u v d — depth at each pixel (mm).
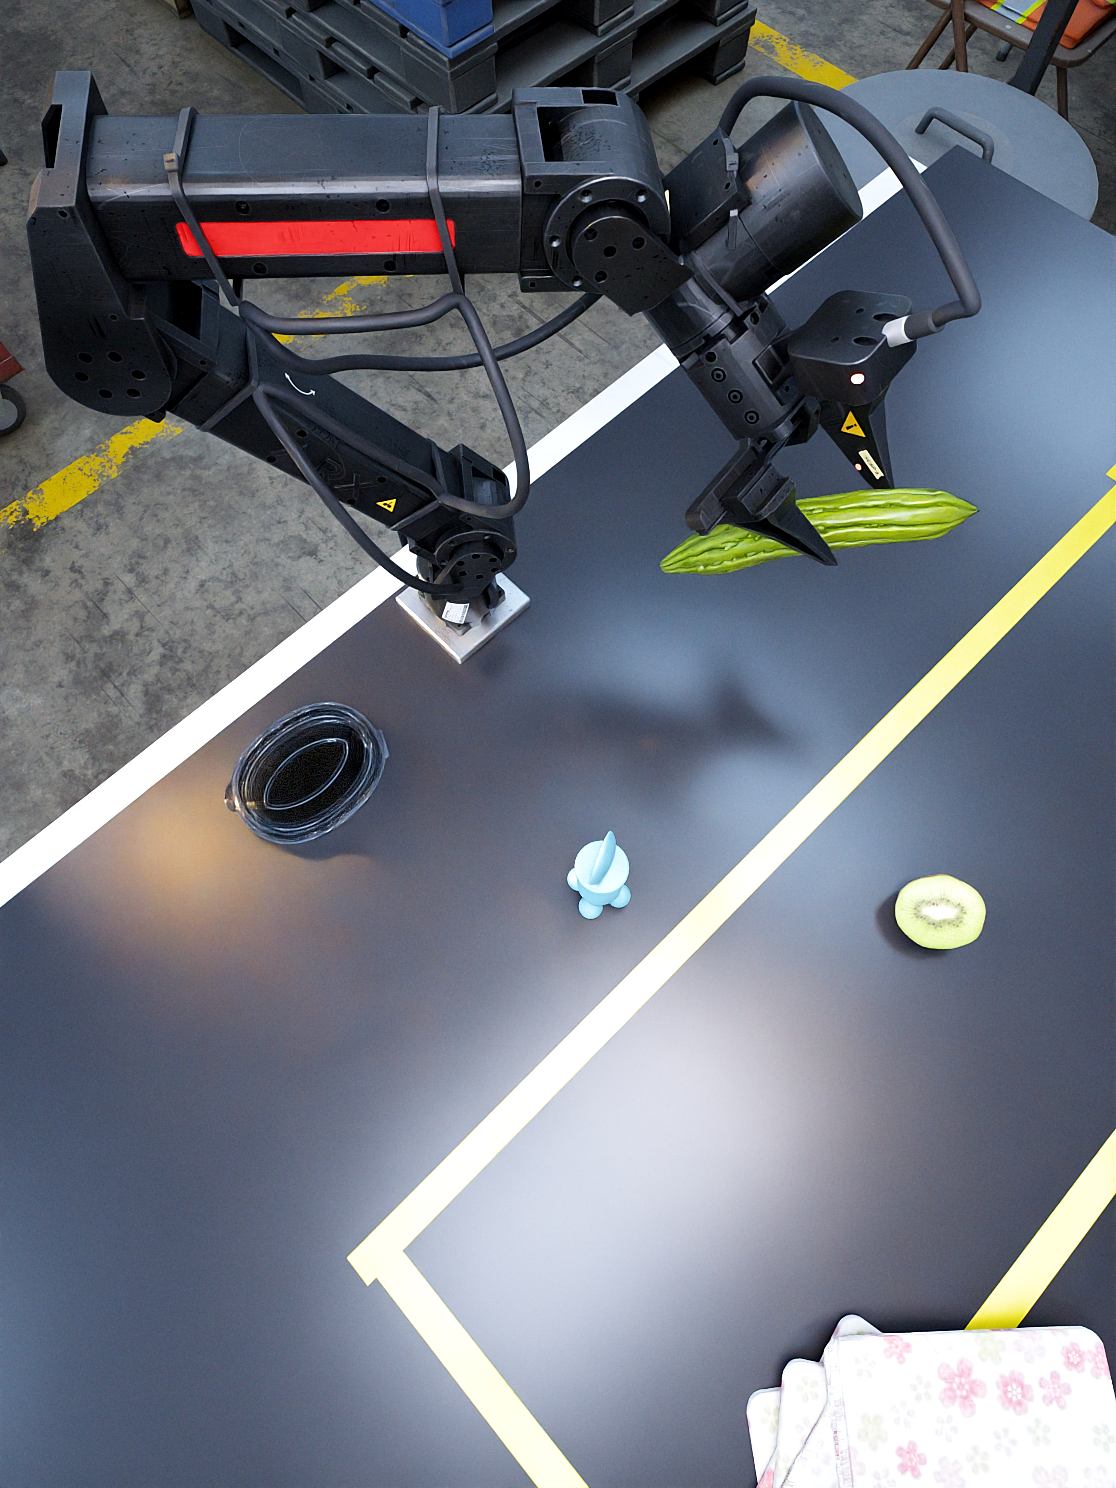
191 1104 607
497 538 614
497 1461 532
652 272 414
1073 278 877
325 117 385
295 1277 568
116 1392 547
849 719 706
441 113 395
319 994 633
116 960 644
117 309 394
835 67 2399
